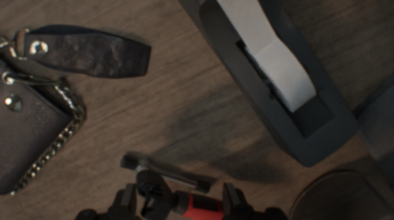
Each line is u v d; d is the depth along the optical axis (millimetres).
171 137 268
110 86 241
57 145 252
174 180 277
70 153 260
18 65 221
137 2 217
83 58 220
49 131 233
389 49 264
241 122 273
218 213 243
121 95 245
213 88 255
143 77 242
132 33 226
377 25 252
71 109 244
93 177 274
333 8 240
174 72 244
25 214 282
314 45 252
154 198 214
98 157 266
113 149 265
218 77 251
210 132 272
